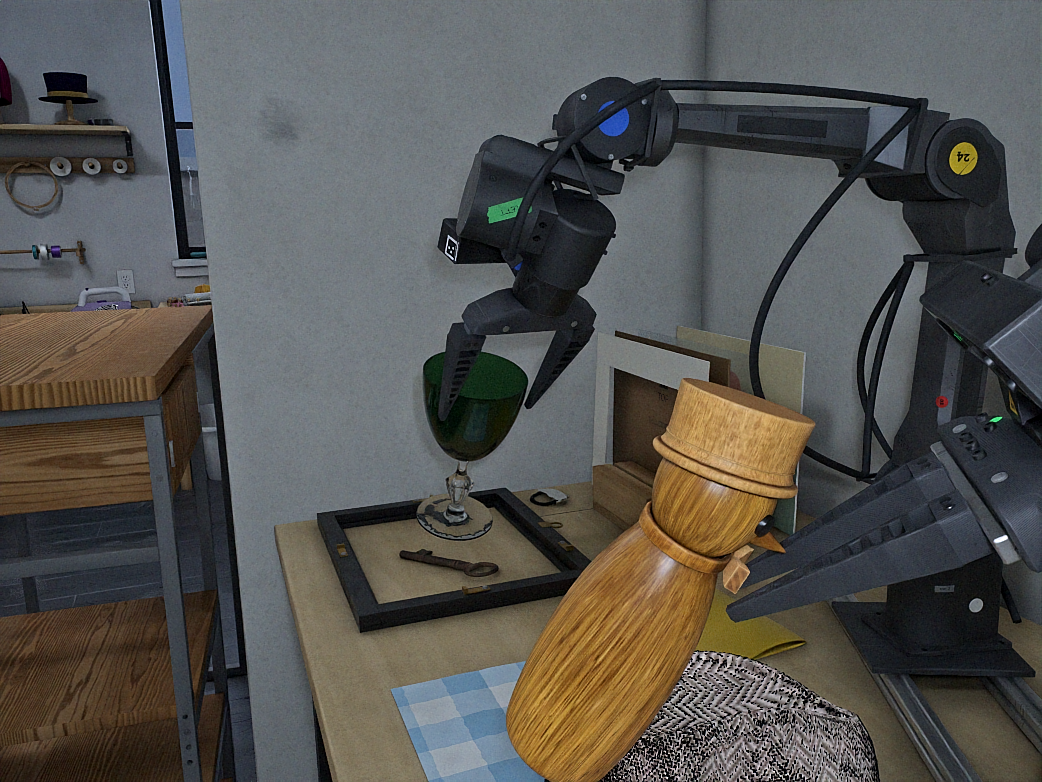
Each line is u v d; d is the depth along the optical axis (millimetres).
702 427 361
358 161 1222
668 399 1141
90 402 1199
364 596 931
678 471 370
